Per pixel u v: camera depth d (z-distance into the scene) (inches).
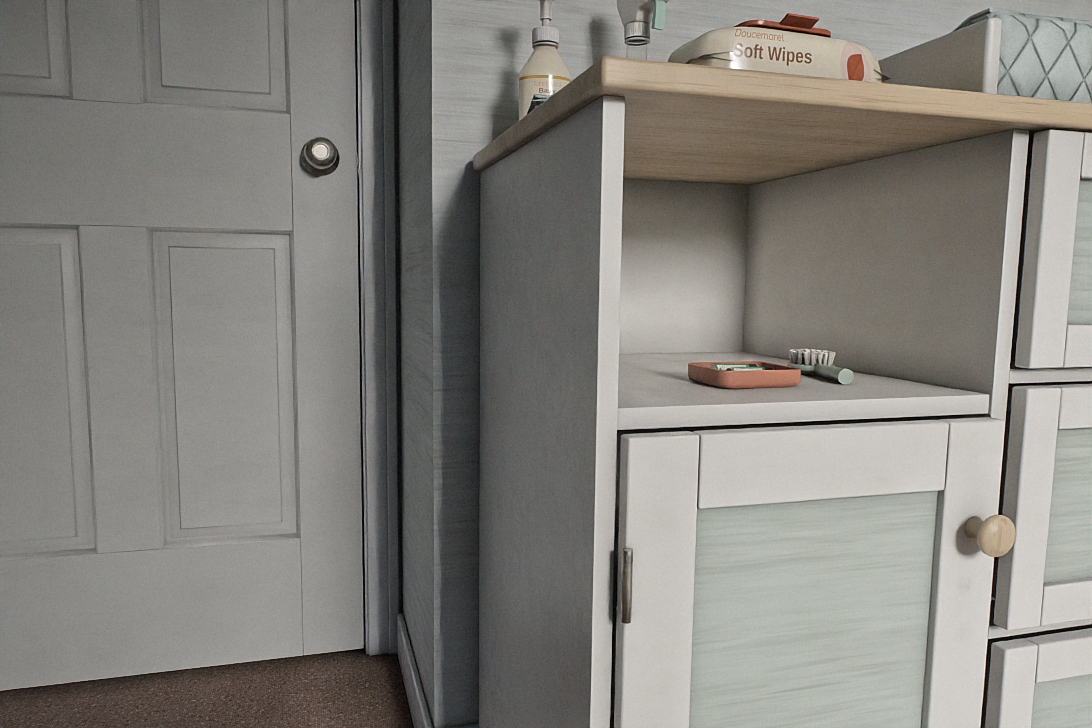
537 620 31.12
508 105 40.60
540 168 29.41
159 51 50.70
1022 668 29.27
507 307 34.87
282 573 56.39
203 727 49.01
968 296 29.30
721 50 25.57
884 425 26.37
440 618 42.75
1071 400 28.45
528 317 31.49
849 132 28.29
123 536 53.15
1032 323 27.61
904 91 24.72
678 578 24.72
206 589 55.05
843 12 45.38
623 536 24.24
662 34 42.48
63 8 49.10
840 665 27.33
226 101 52.26
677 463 24.25
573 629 26.71
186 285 52.52
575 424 26.05
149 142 50.87
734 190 43.62
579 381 25.57
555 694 28.93
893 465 26.56
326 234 54.57
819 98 23.91
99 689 53.35
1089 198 28.05
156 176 51.21
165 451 53.71
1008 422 29.19
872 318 34.36
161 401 53.28
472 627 43.33
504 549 36.40
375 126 54.29
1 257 49.35
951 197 29.98
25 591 51.86
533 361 30.90
